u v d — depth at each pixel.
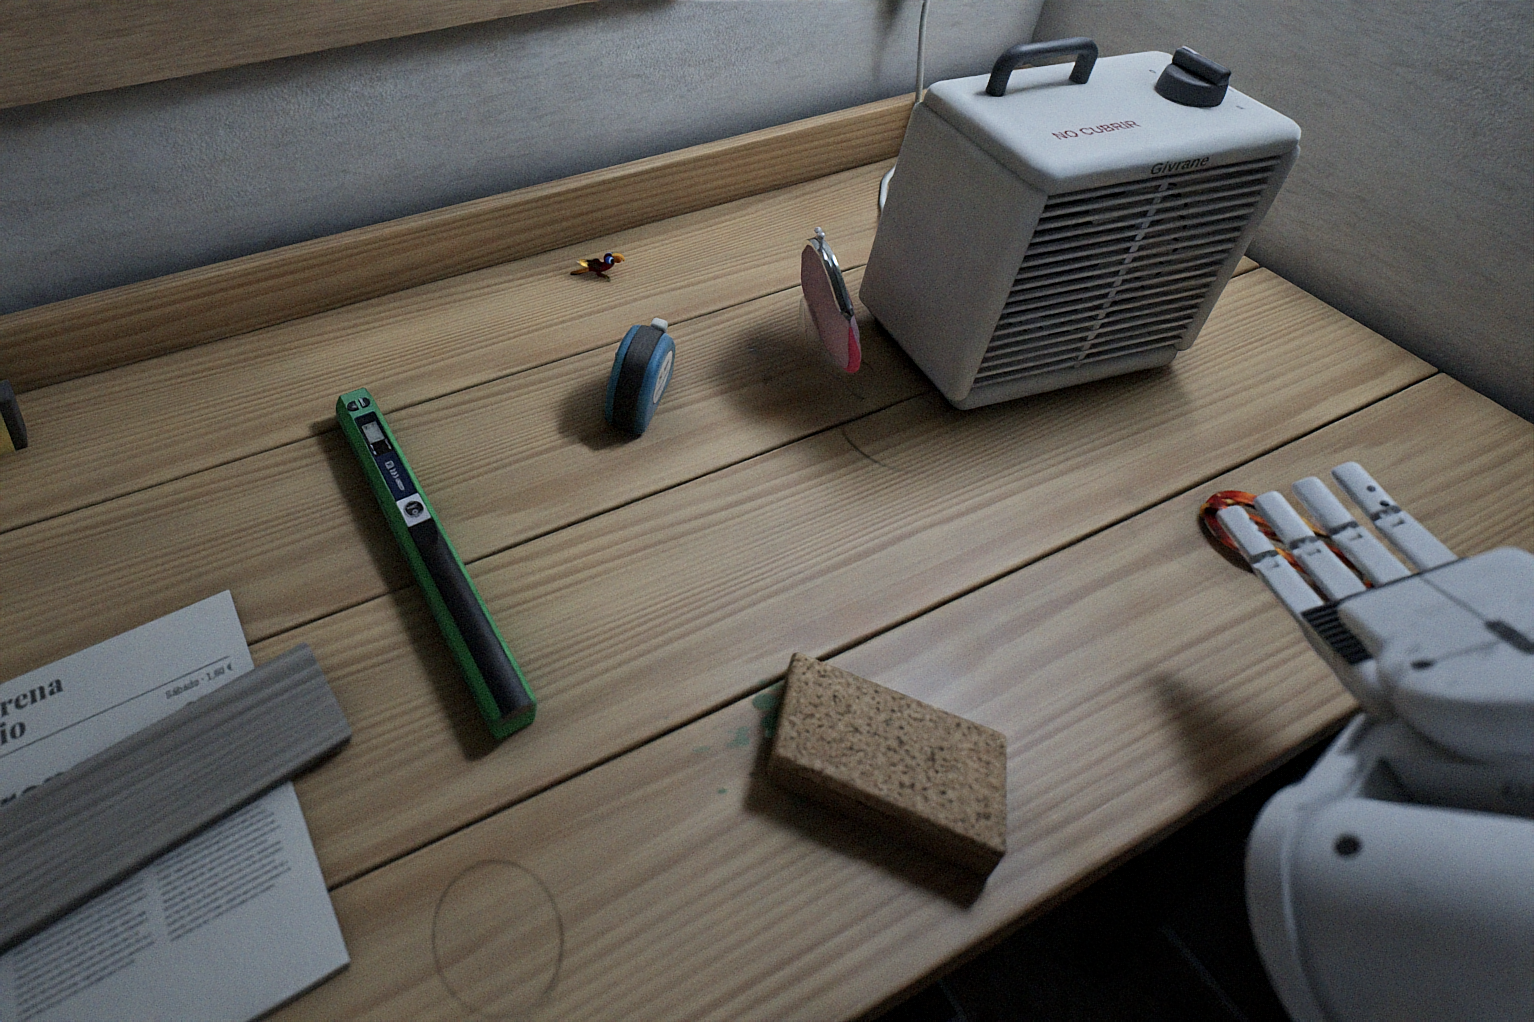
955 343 0.702
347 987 0.451
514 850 0.497
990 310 0.668
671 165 0.905
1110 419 0.734
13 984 0.446
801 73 0.954
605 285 0.862
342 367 0.779
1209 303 0.733
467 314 0.831
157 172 0.736
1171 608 0.607
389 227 0.819
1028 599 0.612
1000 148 0.642
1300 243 0.861
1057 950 1.185
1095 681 0.569
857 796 0.497
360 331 0.814
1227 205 0.674
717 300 0.846
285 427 0.728
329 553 0.640
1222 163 0.647
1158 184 0.642
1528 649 0.314
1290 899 0.304
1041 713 0.554
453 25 0.753
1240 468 0.697
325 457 0.705
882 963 0.458
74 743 0.534
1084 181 0.618
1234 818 0.953
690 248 0.906
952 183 0.682
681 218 0.944
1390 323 0.811
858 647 0.587
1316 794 0.323
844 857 0.495
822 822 0.508
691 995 0.448
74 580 0.623
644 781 0.524
